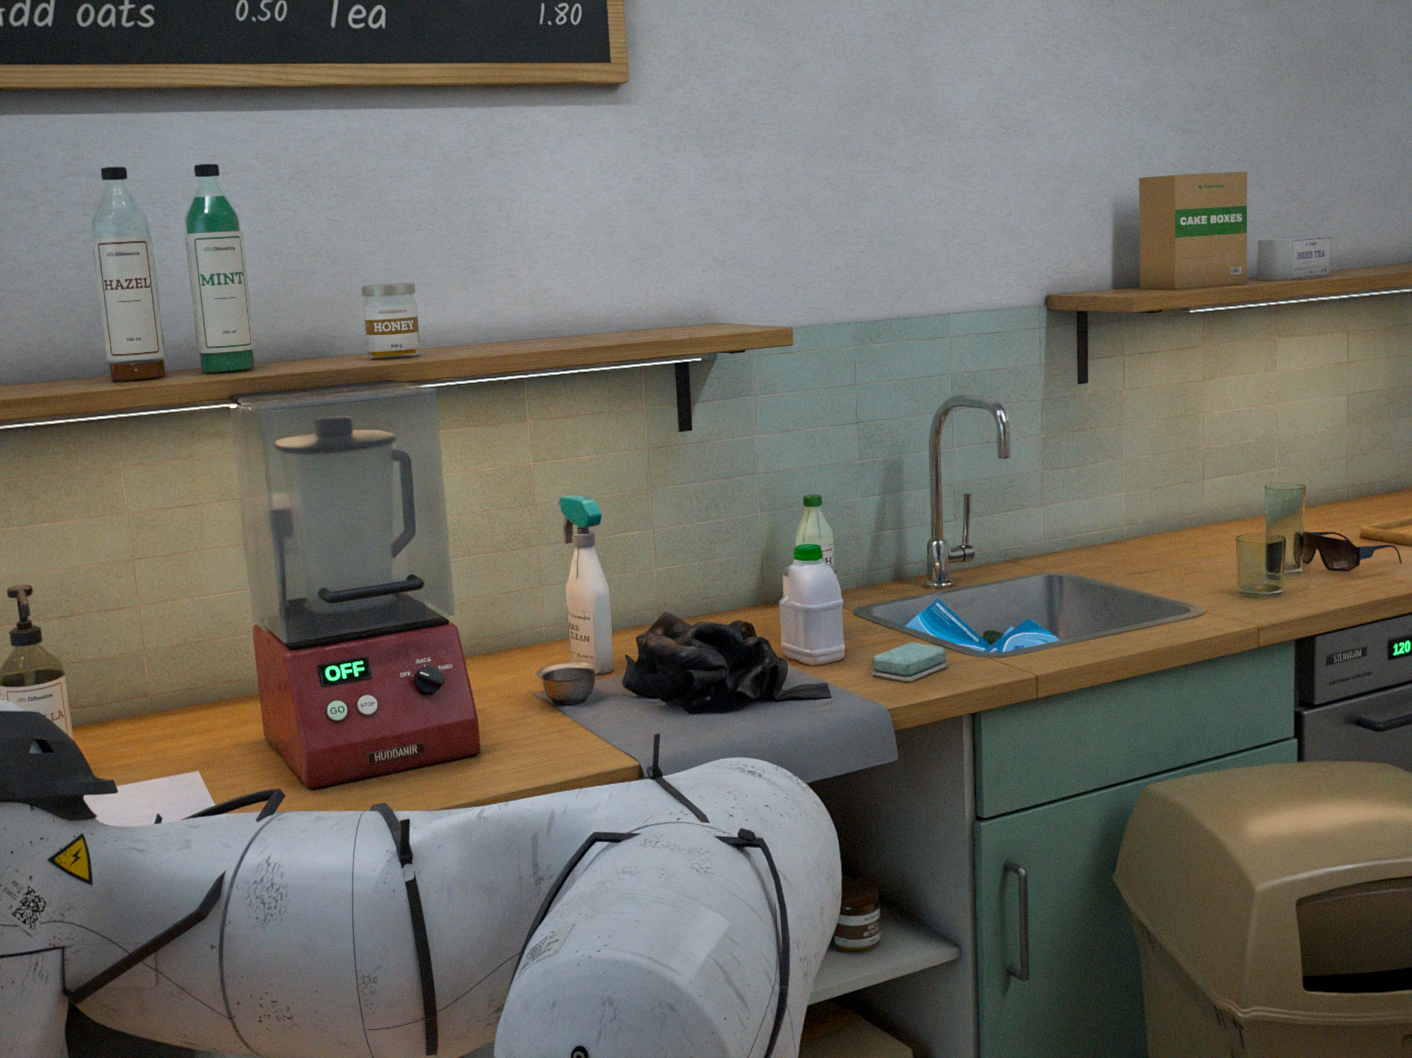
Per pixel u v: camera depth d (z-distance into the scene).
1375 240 3.263
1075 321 2.919
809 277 2.656
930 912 2.332
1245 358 3.128
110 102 2.123
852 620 2.544
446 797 1.838
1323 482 3.275
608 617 2.304
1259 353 3.143
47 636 2.168
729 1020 0.569
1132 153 2.939
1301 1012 1.900
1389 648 2.572
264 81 2.185
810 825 0.715
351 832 0.698
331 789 1.887
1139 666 2.278
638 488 2.552
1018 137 2.815
